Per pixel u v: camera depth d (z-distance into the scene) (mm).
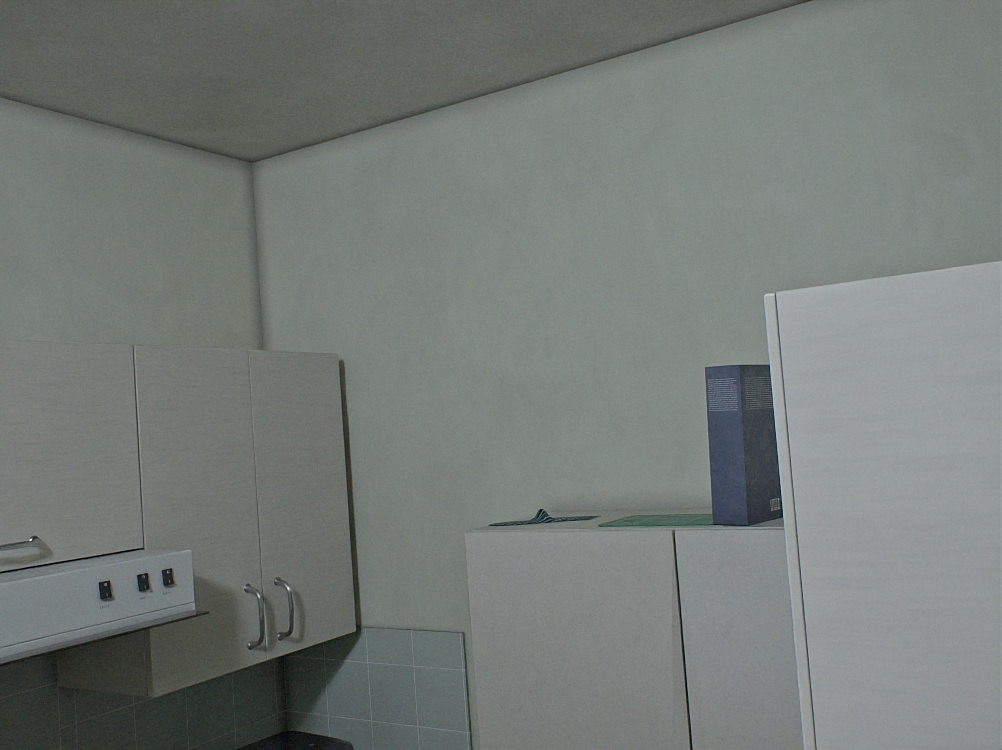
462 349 2389
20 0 1703
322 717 2609
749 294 2013
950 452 396
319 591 2391
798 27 1964
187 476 2083
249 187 2757
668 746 1715
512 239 2315
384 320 2517
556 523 1971
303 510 2370
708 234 2060
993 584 388
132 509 1959
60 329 2214
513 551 1885
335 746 2310
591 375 2203
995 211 1774
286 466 2335
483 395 2355
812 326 426
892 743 407
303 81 2181
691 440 2077
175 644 2017
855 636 415
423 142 2456
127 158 2413
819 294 424
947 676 396
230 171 2701
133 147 2431
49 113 2241
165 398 2053
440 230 2426
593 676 1793
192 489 2091
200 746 2428
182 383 2094
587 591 1800
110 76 2071
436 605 2424
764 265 1997
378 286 2529
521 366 2300
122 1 1735
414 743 2447
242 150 2651
